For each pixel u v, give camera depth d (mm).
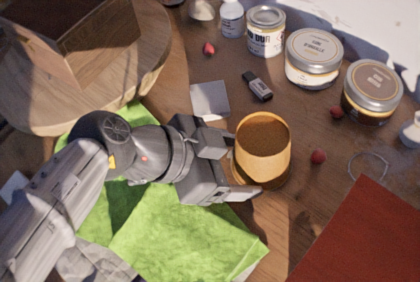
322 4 606
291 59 574
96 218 489
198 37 706
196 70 651
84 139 307
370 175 497
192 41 701
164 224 466
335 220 409
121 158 334
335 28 626
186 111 598
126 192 502
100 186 309
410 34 504
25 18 509
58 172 277
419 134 487
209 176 401
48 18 494
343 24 604
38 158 572
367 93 508
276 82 617
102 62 557
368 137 535
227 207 487
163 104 612
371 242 386
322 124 558
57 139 592
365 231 395
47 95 561
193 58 671
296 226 467
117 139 327
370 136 536
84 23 482
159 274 439
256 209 488
